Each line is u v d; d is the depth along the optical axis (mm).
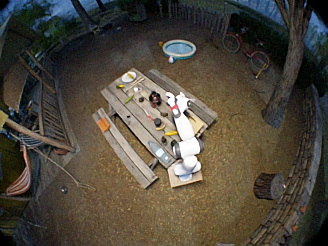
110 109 1963
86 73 3255
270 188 1086
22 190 1049
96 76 3083
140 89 1655
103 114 1939
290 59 801
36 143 1773
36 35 2389
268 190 1114
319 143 808
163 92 1609
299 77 2029
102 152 2109
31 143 1658
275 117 1649
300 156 1255
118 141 1706
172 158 1242
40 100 1796
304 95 1911
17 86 1079
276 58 2566
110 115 2009
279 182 1075
